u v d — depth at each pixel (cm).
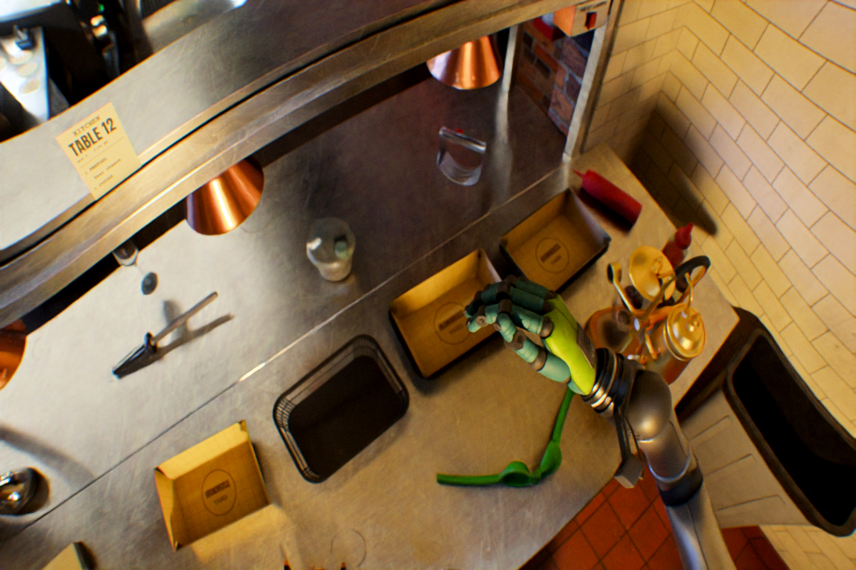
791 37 84.4
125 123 60.0
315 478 84.4
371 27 60.4
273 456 88.2
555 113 126.7
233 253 108.8
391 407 92.9
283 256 108.4
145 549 77.3
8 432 86.2
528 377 96.2
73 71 220.6
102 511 79.8
